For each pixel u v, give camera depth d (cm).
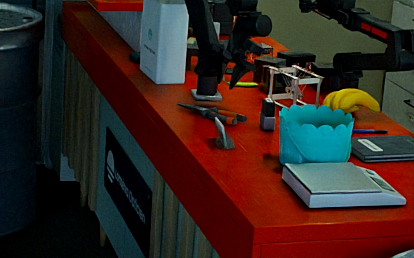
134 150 354.4
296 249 241.1
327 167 264.8
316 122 287.4
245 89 347.7
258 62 355.1
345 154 276.7
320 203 248.9
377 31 323.1
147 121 327.4
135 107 342.2
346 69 336.9
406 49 321.8
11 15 466.4
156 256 324.1
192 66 372.4
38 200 496.8
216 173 268.7
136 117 341.1
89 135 426.3
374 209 251.6
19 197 457.3
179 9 341.9
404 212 250.9
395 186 268.0
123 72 358.5
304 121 287.0
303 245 241.3
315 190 248.5
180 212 302.3
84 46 424.0
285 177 264.3
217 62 316.2
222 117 308.6
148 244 336.7
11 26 444.9
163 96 333.2
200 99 331.5
